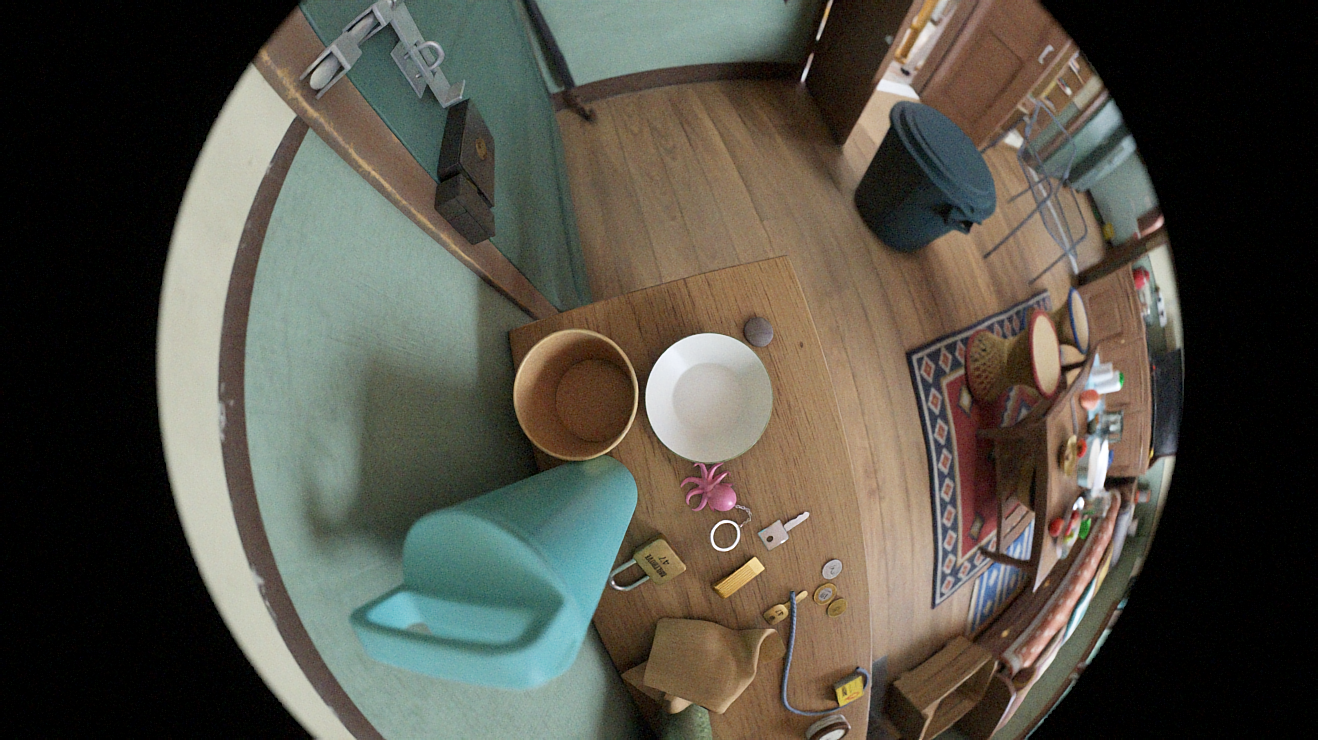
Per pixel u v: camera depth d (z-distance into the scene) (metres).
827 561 0.297
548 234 0.659
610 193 1.122
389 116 0.126
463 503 0.103
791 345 0.330
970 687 0.541
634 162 1.143
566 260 0.810
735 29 0.917
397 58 0.111
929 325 1.059
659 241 1.093
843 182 1.143
